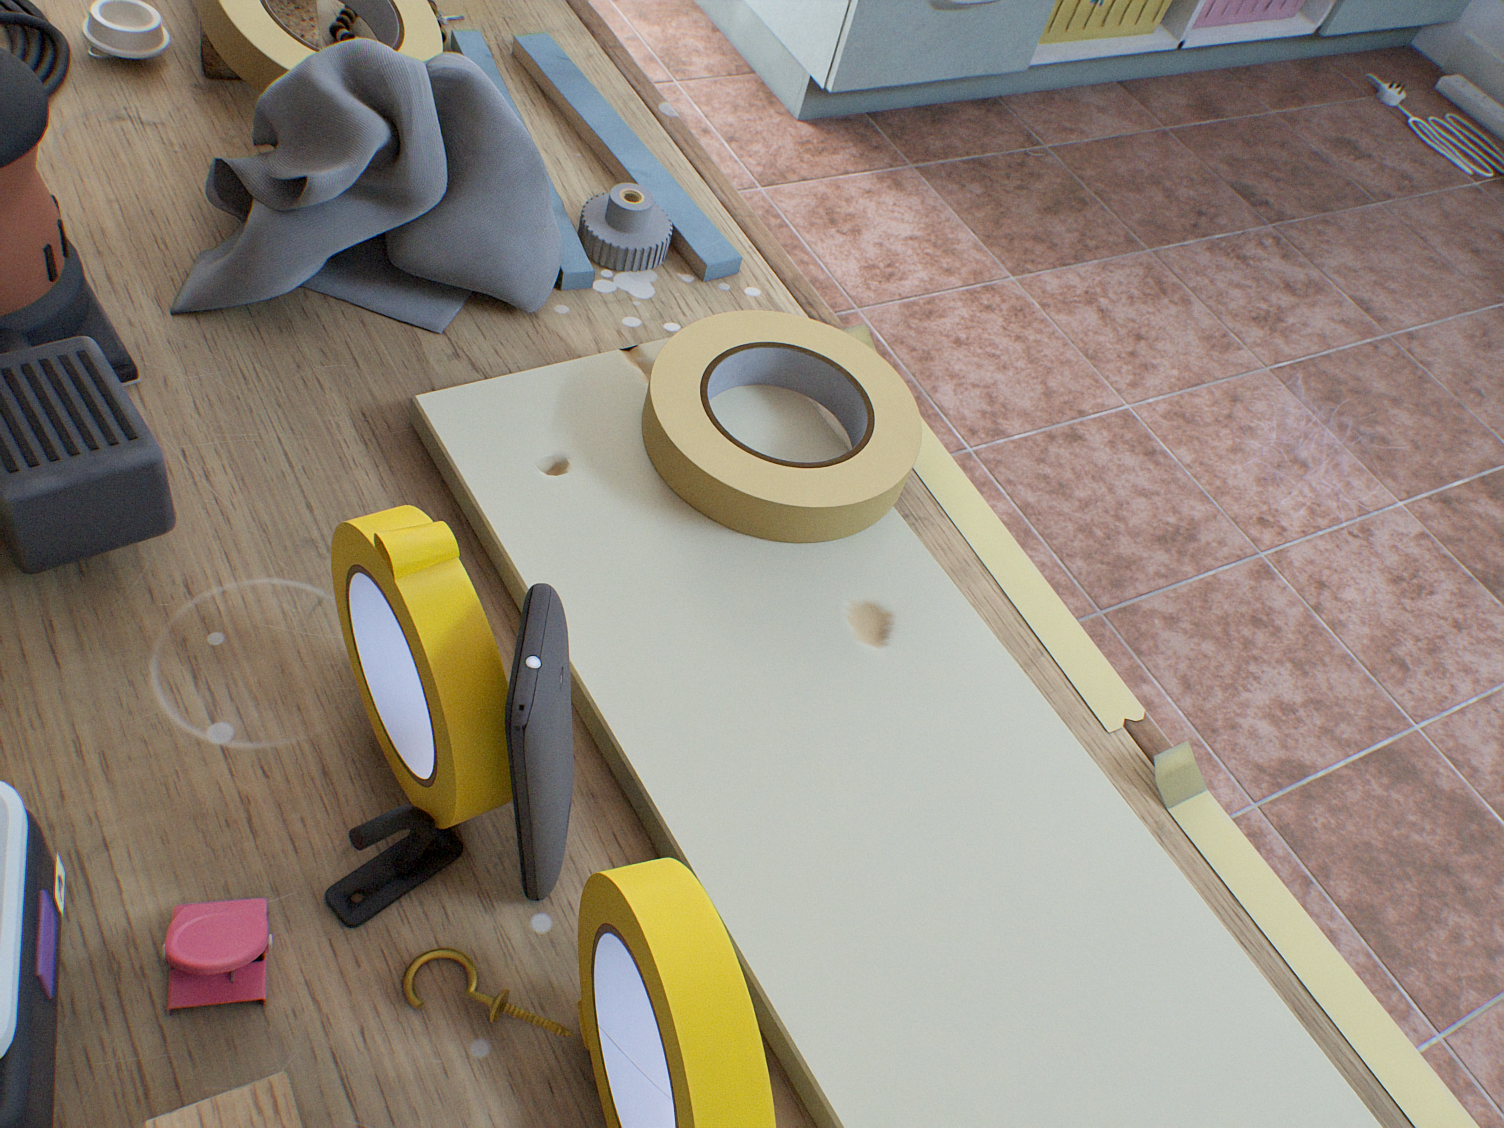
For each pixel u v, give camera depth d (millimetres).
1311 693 1859
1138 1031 493
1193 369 2277
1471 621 2022
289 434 612
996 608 636
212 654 532
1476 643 1994
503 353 675
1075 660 624
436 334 673
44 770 487
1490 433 2340
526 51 831
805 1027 468
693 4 2697
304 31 762
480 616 436
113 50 741
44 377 529
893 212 2384
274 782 503
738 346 649
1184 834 576
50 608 530
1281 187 2730
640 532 595
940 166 2511
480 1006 467
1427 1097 520
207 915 456
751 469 598
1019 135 2642
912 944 496
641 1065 445
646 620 565
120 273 654
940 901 510
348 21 816
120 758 496
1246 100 2939
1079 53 2664
